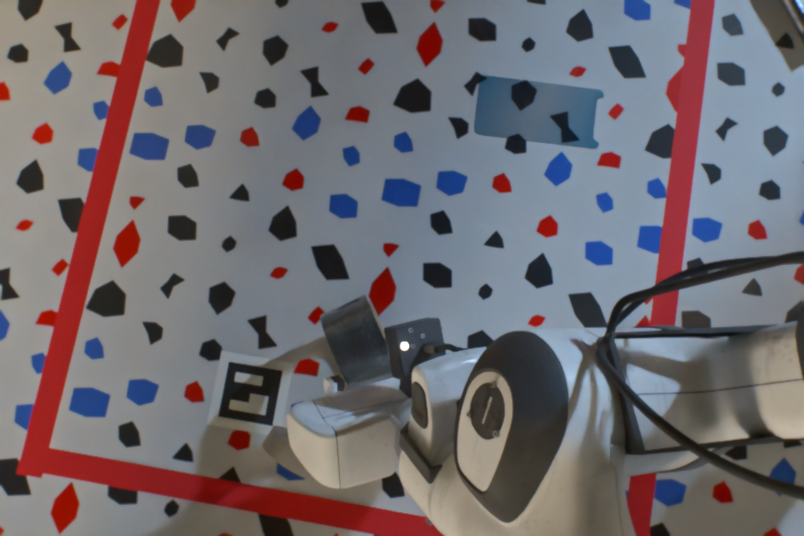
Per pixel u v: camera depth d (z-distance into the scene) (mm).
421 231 704
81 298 695
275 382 687
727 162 713
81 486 675
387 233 704
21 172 710
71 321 693
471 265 700
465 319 694
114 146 713
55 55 724
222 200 707
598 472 359
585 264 701
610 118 717
